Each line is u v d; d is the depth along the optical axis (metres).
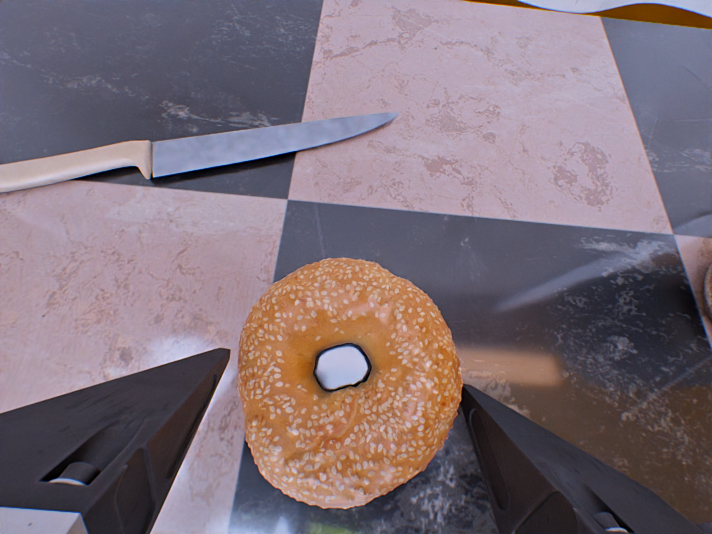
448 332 0.113
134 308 0.127
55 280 0.130
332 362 0.125
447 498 0.110
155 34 0.186
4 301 0.125
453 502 0.110
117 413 0.065
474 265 0.144
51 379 0.116
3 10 0.186
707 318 0.142
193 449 0.111
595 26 0.216
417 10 0.210
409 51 0.195
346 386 0.122
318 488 0.089
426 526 0.107
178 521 0.103
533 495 0.075
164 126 0.162
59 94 0.165
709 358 0.135
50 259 0.133
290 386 0.101
